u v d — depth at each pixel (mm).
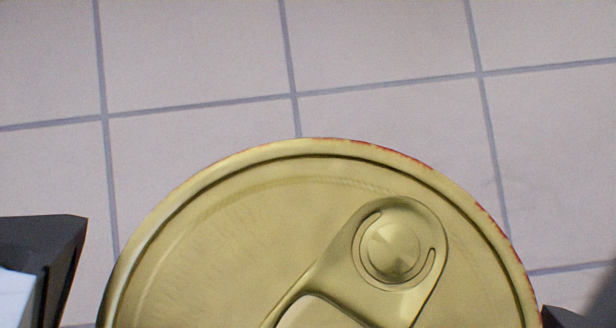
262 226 262
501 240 258
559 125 1431
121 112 1422
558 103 1438
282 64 1443
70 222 257
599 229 1397
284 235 261
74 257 256
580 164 1418
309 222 262
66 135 1412
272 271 261
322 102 1431
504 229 1396
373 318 257
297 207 262
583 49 1459
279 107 1428
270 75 1439
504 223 1398
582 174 1415
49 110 1420
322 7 1465
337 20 1460
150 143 1412
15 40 1443
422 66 1447
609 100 1441
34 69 1434
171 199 261
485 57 1452
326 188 263
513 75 1447
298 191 263
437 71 1446
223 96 1430
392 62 1447
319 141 262
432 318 259
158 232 262
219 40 1449
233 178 263
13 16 1452
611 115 1436
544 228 1396
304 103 1430
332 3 1466
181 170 1404
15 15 1452
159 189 1397
